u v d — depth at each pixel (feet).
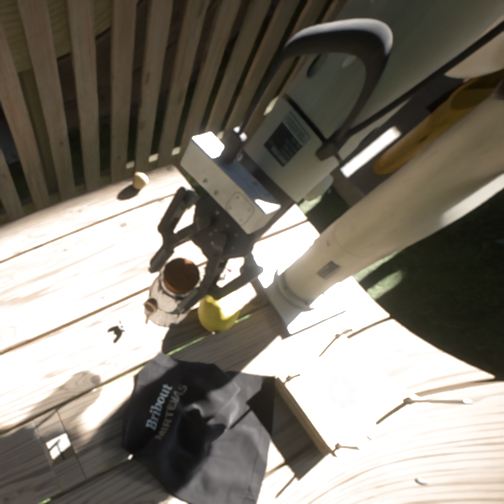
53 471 1.647
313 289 1.732
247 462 1.664
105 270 1.972
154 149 5.317
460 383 1.815
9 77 2.546
